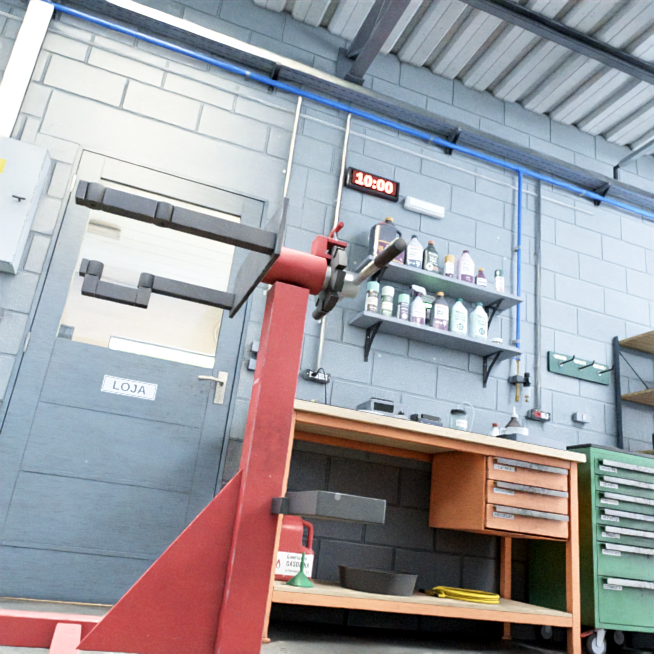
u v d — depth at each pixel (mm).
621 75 3874
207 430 2888
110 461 2702
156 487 2738
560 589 3009
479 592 2881
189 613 1106
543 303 3842
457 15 3586
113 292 1388
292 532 2573
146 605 1085
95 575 2561
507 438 2881
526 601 3238
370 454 3148
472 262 3558
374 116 3699
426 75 4022
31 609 2276
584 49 3589
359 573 2501
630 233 4303
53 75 3101
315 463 3032
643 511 3038
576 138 4375
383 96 3670
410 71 3981
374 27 3343
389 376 3313
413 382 3355
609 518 2952
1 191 2713
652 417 3909
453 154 3917
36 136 2984
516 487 2720
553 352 3736
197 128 3315
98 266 1392
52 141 3006
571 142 4345
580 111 4224
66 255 2878
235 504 1187
